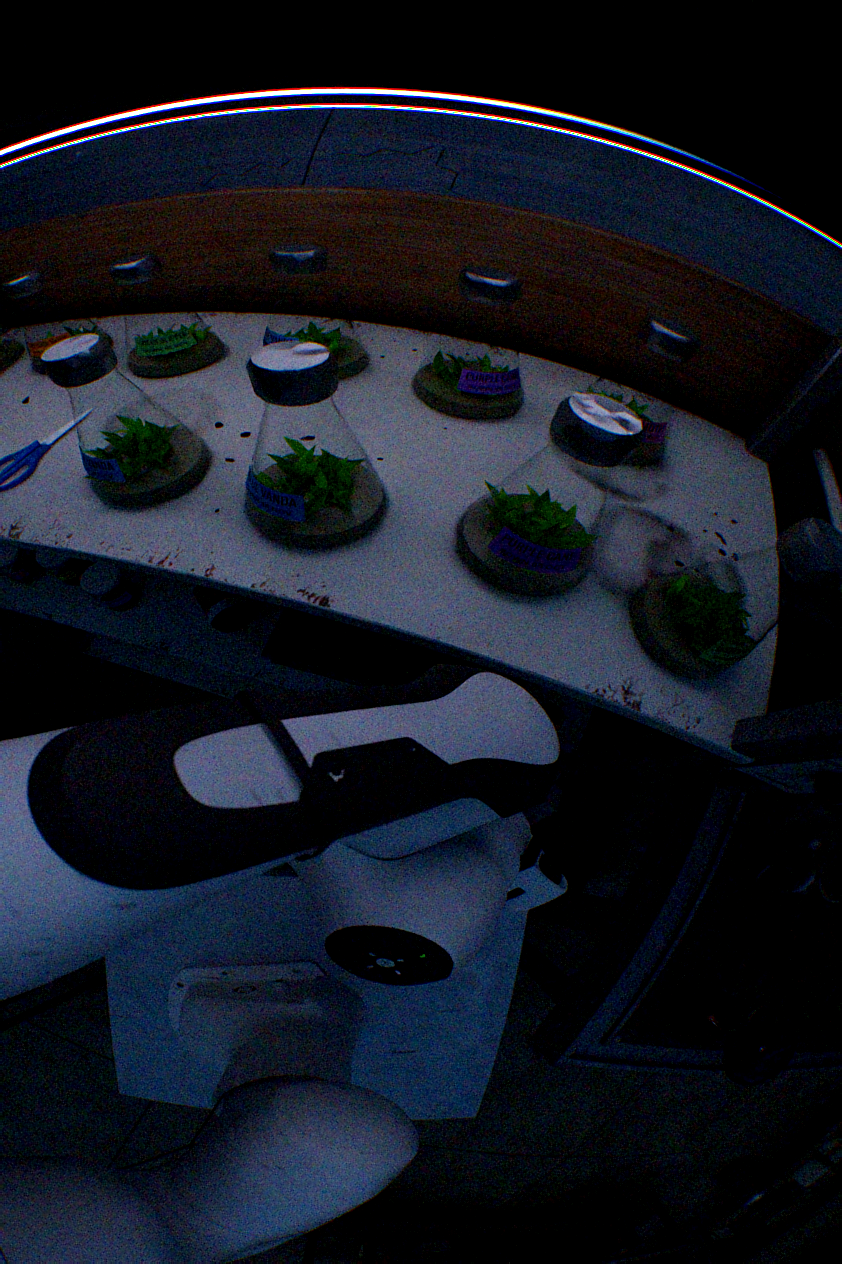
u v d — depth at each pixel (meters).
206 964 0.562
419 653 0.726
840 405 0.199
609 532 0.345
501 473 0.361
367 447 0.375
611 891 1.003
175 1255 0.115
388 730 0.191
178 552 0.377
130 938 0.147
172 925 0.572
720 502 0.338
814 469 0.322
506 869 0.321
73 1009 1.359
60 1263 0.076
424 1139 1.182
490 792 0.220
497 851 0.323
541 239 0.194
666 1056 0.482
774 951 0.428
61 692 1.489
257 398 0.395
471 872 0.287
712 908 0.504
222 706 0.164
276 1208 0.162
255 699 0.167
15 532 0.399
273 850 0.146
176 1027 0.547
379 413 0.380
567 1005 0.532
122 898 0.129
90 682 1.483
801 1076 0.978
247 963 0.557
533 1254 0.801
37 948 0.124
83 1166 0.158
